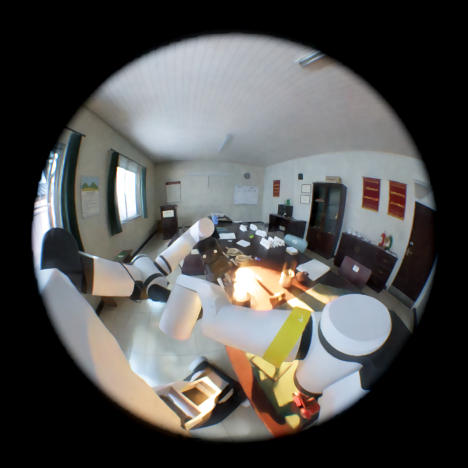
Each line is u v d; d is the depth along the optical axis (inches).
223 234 69.82
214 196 190.61
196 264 56.62
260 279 30.62
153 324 35.44
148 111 28.73
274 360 2.75
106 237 47.30
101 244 41.29
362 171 49.59
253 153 134.75
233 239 62.73
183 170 157.30
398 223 24.75
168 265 12.49
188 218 187.65
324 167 90.03
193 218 190.75
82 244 22.13
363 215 60.35
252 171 196.60
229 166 180.22
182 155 129.68
